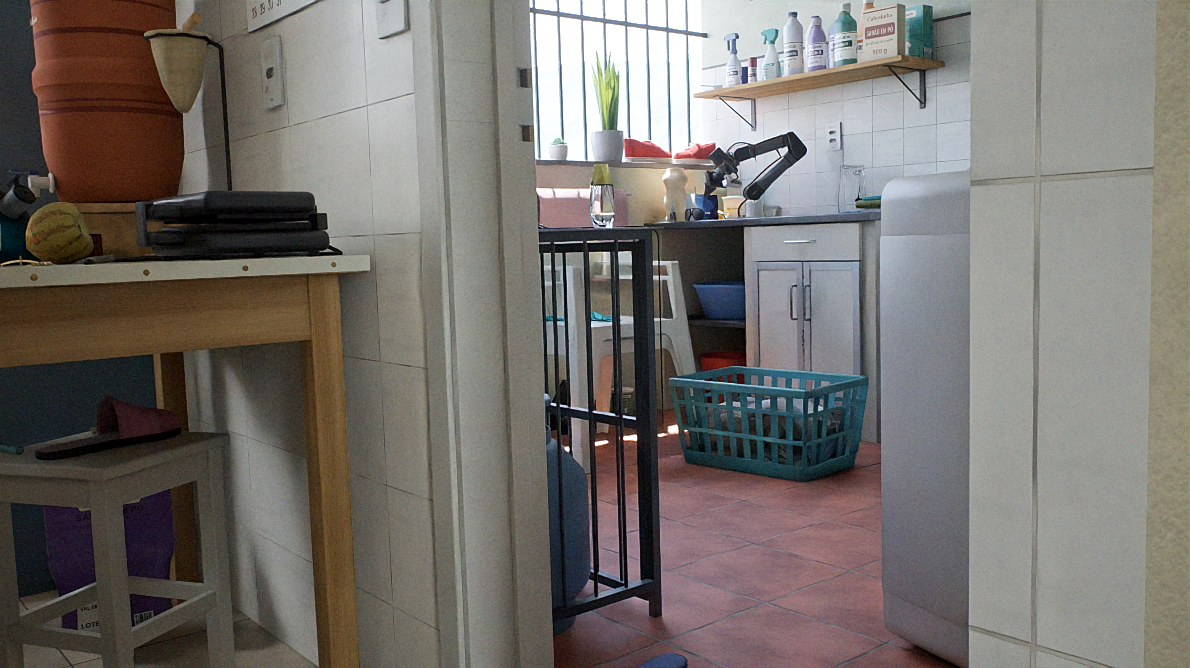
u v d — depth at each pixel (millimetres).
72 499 1638
